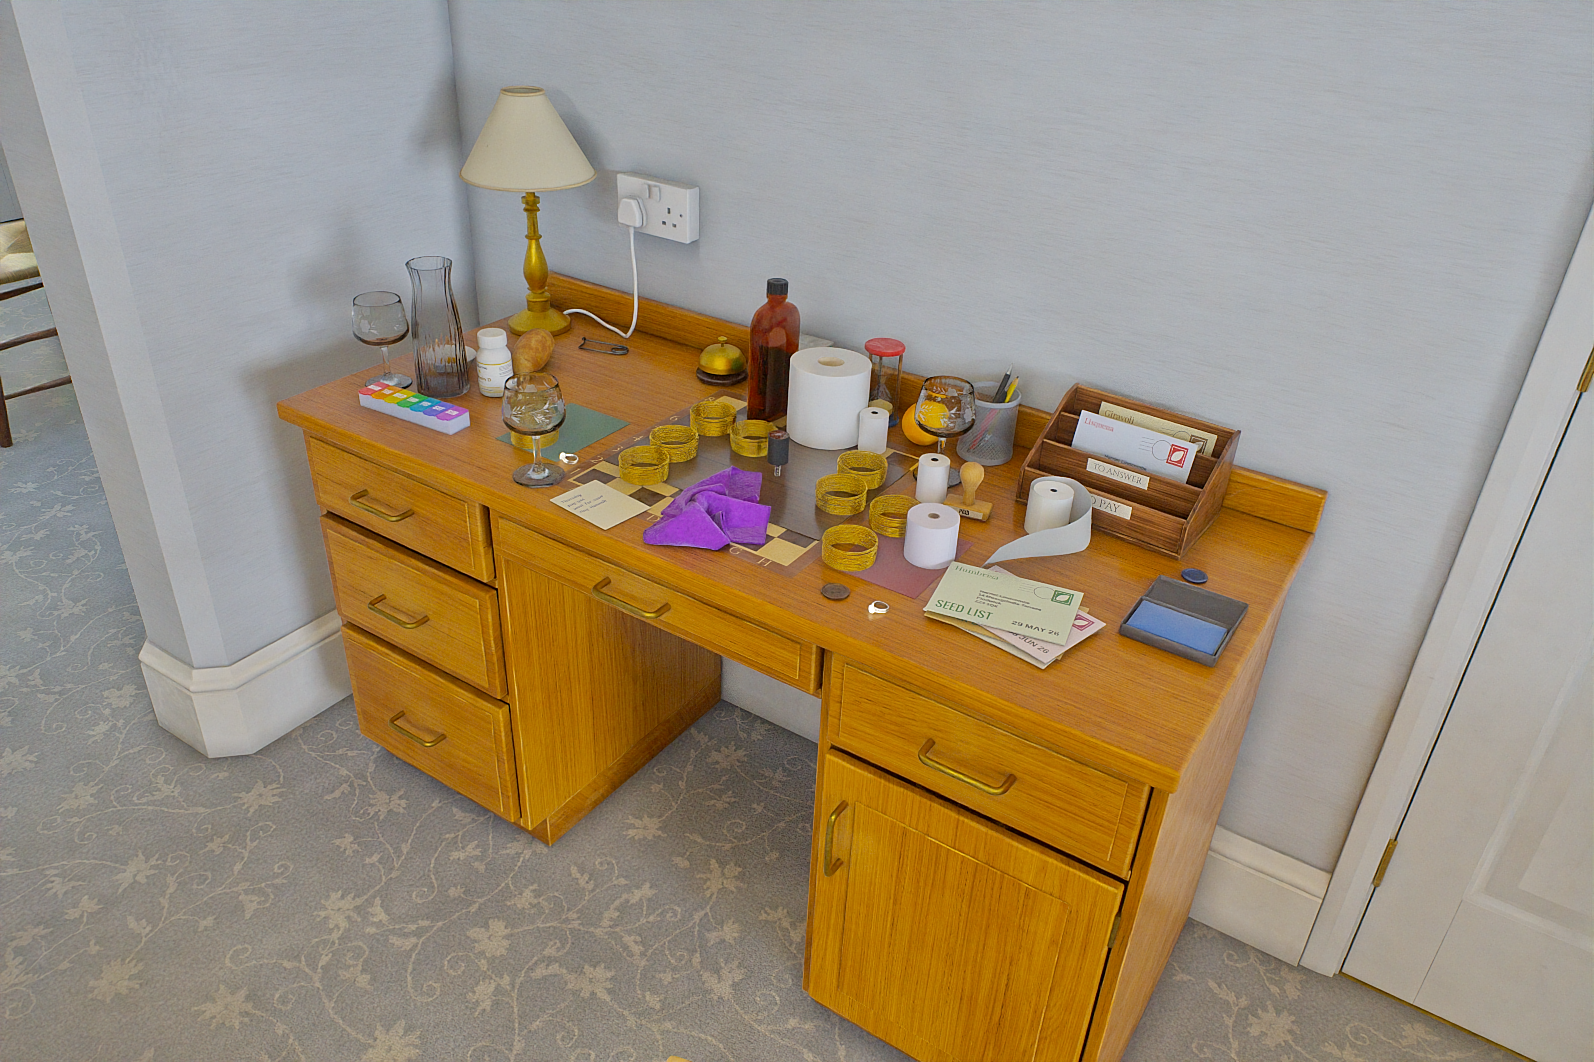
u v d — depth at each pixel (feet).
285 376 6.589
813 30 5.523
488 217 7.250
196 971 5.788
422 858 6.482
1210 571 4.818
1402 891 5.673
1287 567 4.872
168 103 5.579
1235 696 4.742
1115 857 4.098
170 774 6.960
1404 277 4.566
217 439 6.355
